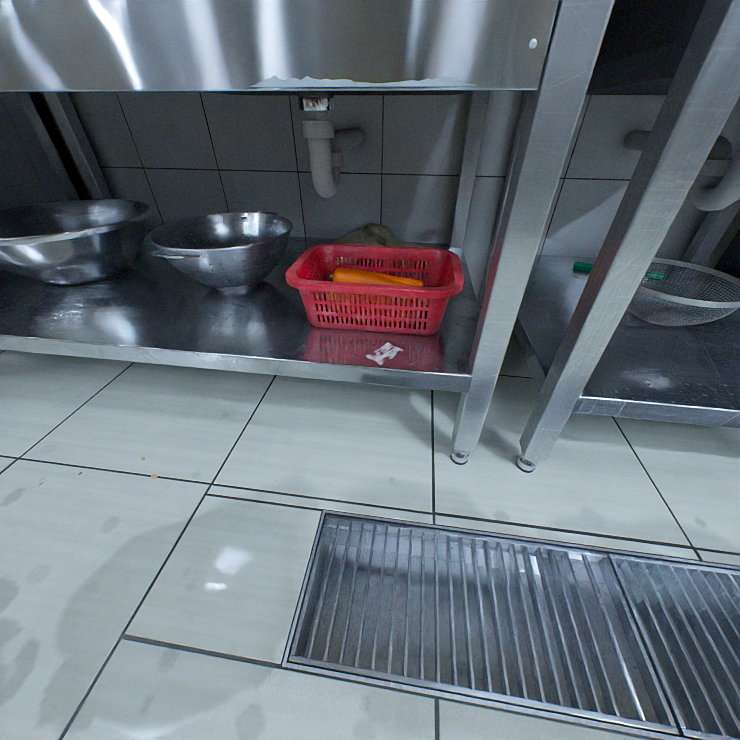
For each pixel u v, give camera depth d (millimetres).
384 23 280
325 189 618
